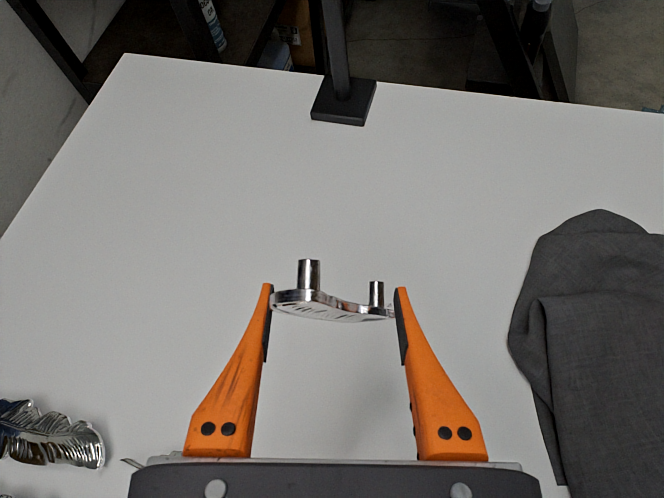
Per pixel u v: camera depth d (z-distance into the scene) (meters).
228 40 1.094
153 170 0.495
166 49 1.104
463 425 0.144
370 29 1.887
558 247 0.373
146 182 0.488
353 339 0.385
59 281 0.444
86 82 1.083
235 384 0.153
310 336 0.390
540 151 0.450
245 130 0.507
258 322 0.178
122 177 0.495
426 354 0.168
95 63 1.110
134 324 0.414
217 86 0.544
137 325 0.413
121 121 0.535
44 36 0.976
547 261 0.373
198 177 0.483
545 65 1.689
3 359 0.412
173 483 0.122
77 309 0.427
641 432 0.313
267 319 0.180
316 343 0.387
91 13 1.139
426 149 0.467
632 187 0.420
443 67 1.742
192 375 0.386
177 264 0.437
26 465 0.367
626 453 0.306
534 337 0.339
